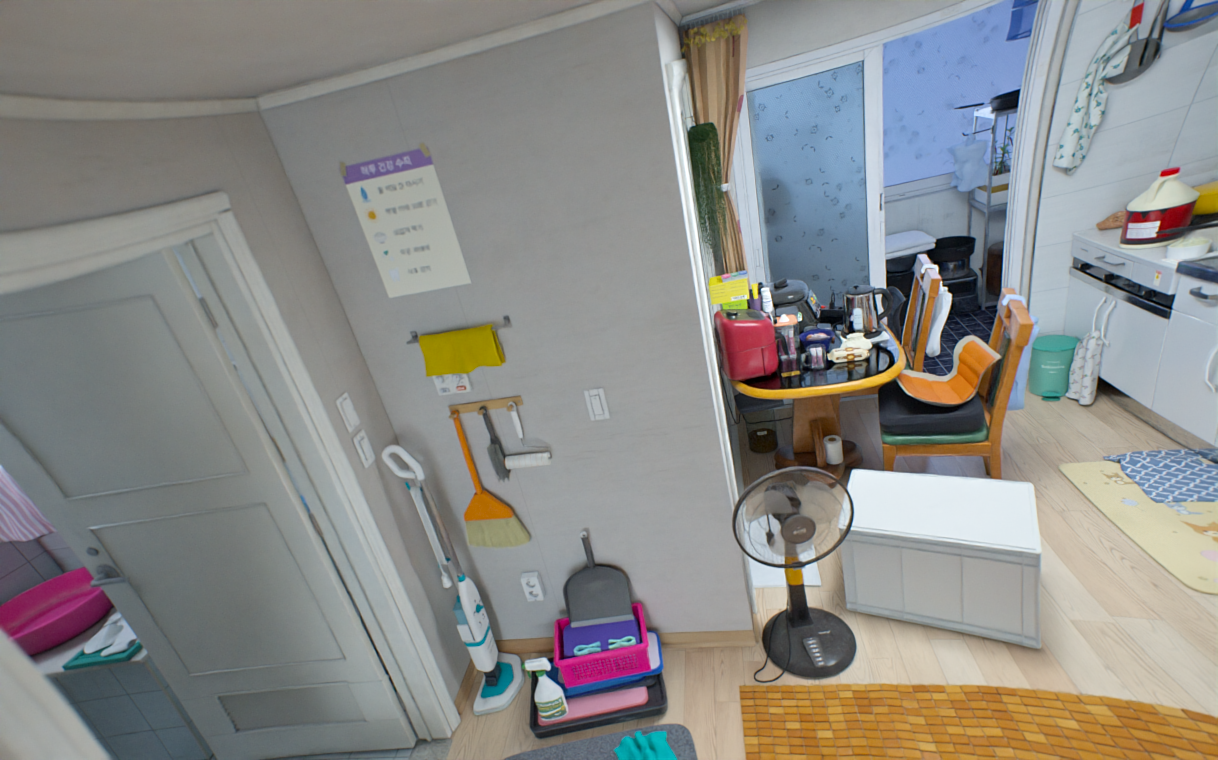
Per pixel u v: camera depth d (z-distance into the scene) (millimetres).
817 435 3382
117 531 2233
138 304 1833
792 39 3330
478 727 2584
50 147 1414
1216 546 2657
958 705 2238
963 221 4906
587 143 1879
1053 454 3258
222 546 2209
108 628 2666
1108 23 3172
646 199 1921
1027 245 3584
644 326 2100
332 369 2152
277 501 2091
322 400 2081
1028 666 2325
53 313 1878
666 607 2628
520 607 2766
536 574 2640
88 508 2200
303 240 2105
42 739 1260
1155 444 3201
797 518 2245
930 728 2188
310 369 2046
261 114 2004
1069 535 2794
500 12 1469
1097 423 3406
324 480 2078
